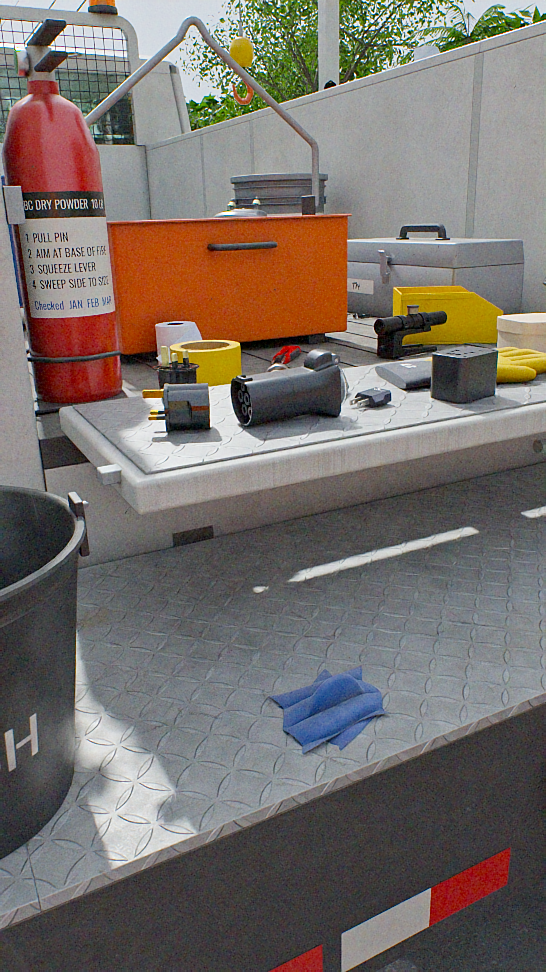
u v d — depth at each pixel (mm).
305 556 981
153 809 567
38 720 512
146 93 4060
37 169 937
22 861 525
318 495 1122
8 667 472
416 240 1788
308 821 593
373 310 1877
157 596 889
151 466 656
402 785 634
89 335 1020
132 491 636
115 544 991
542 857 773
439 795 662
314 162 1561
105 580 933
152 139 4144
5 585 645
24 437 895
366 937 672
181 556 993
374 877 653
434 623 812
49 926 505
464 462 1241
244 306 1407
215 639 794
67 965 523
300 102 2539
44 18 3605
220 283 1371
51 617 499
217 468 659
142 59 3998
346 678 660
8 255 828
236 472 667
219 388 950
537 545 992
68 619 528
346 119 2319
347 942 662
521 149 1724
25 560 632
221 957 593
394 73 2076
